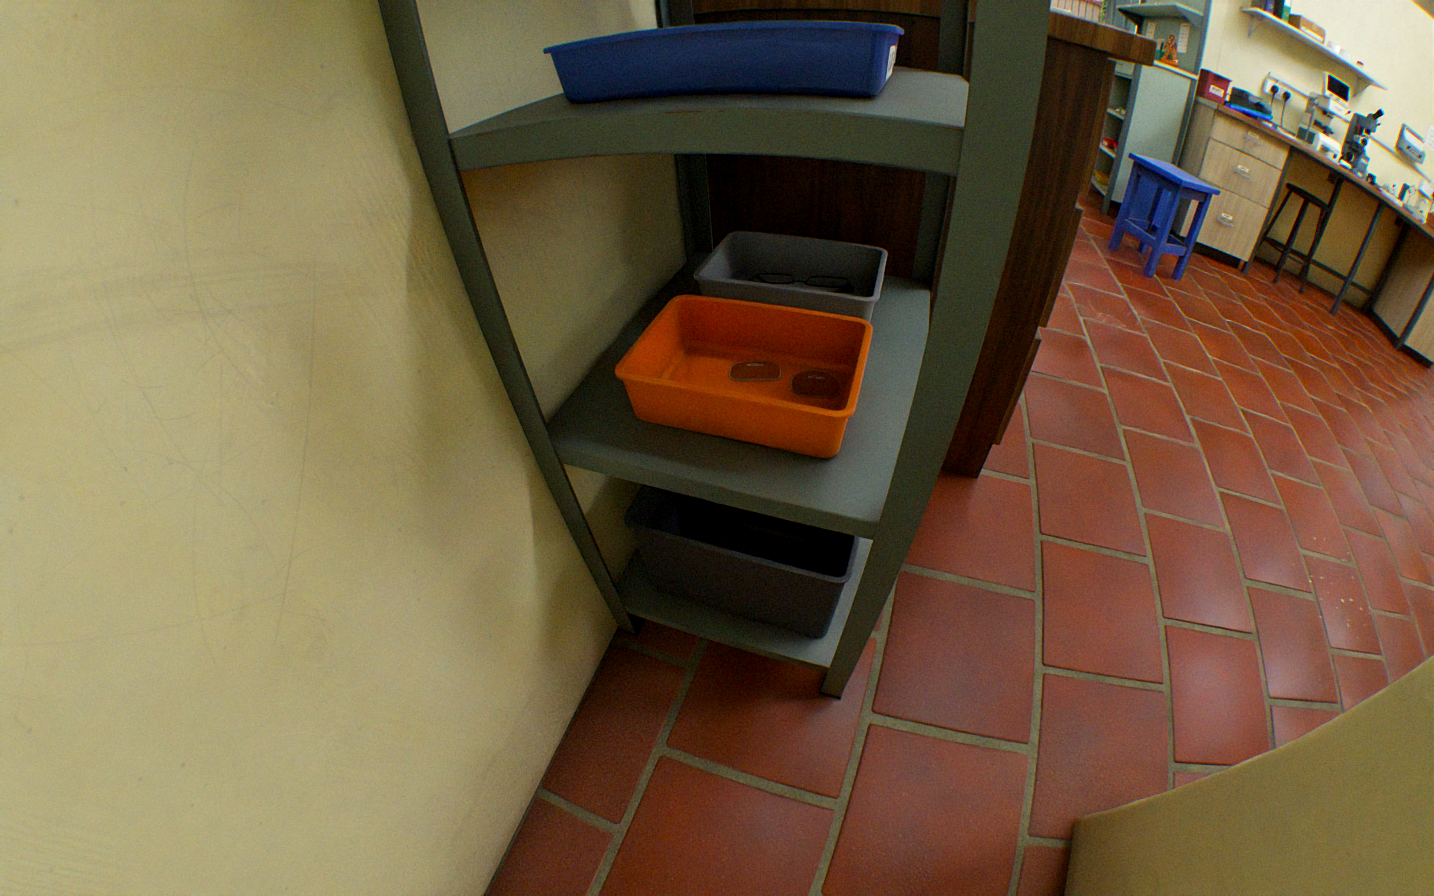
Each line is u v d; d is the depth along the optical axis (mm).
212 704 191
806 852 527
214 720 191
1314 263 1582
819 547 731
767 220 717
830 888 490
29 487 91
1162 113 1523
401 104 242
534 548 520
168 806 147
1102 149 1980
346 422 278
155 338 148
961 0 365
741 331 517
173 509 170
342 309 255
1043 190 526
